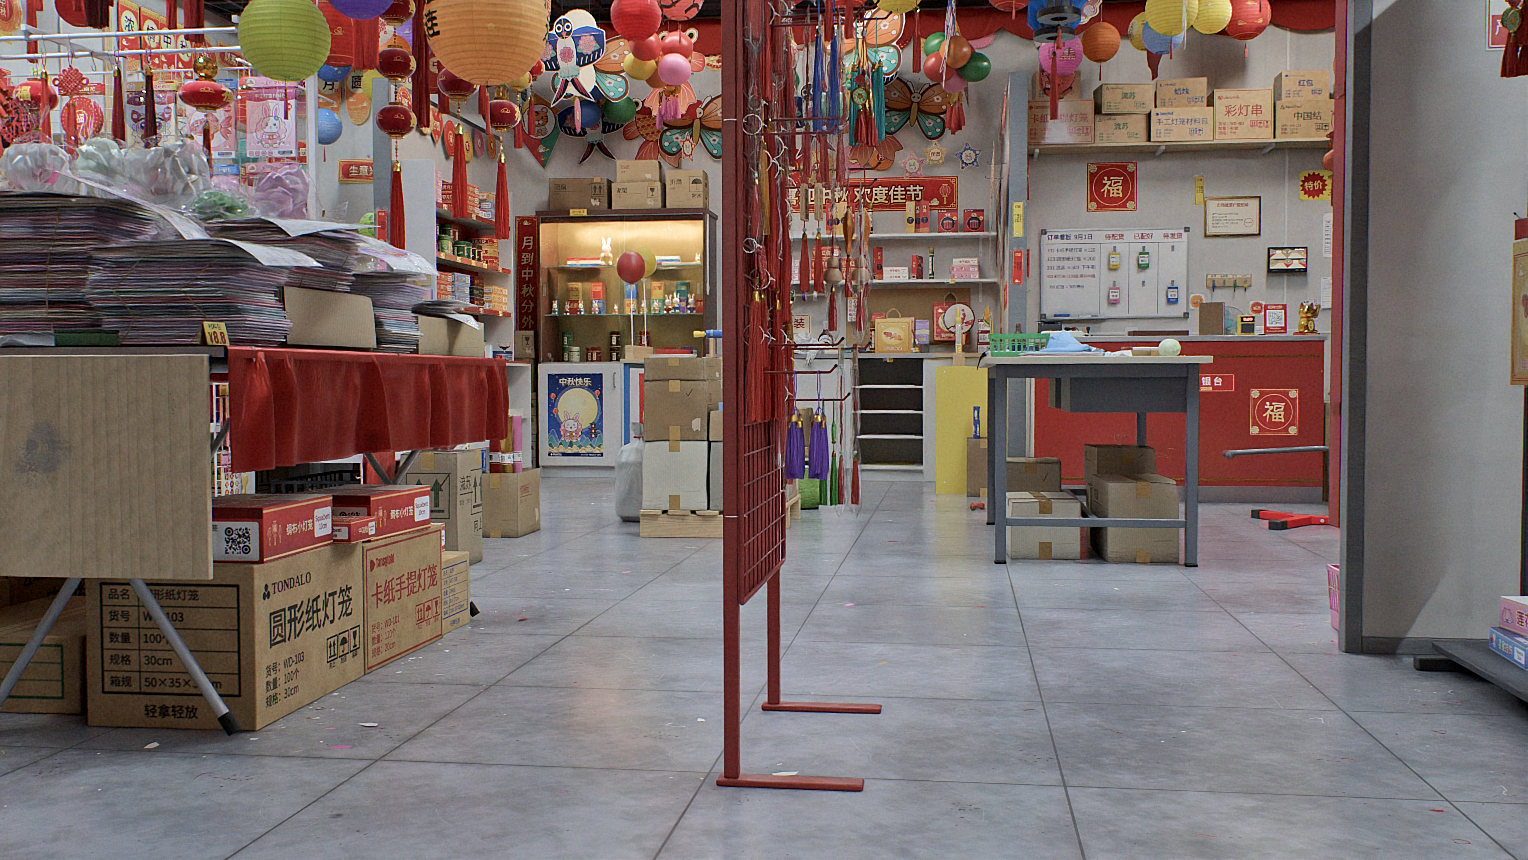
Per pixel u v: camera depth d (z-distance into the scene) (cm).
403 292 325.9
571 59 869.9
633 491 647.0
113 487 244.7
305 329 286.7
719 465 584.0
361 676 311.0
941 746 250.8
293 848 196.7
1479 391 329.5
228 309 261.7
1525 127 325.7
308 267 293.1
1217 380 749.8
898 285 969.3
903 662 325.7
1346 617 335.8
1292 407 744.9
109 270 258.5
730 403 224.2
